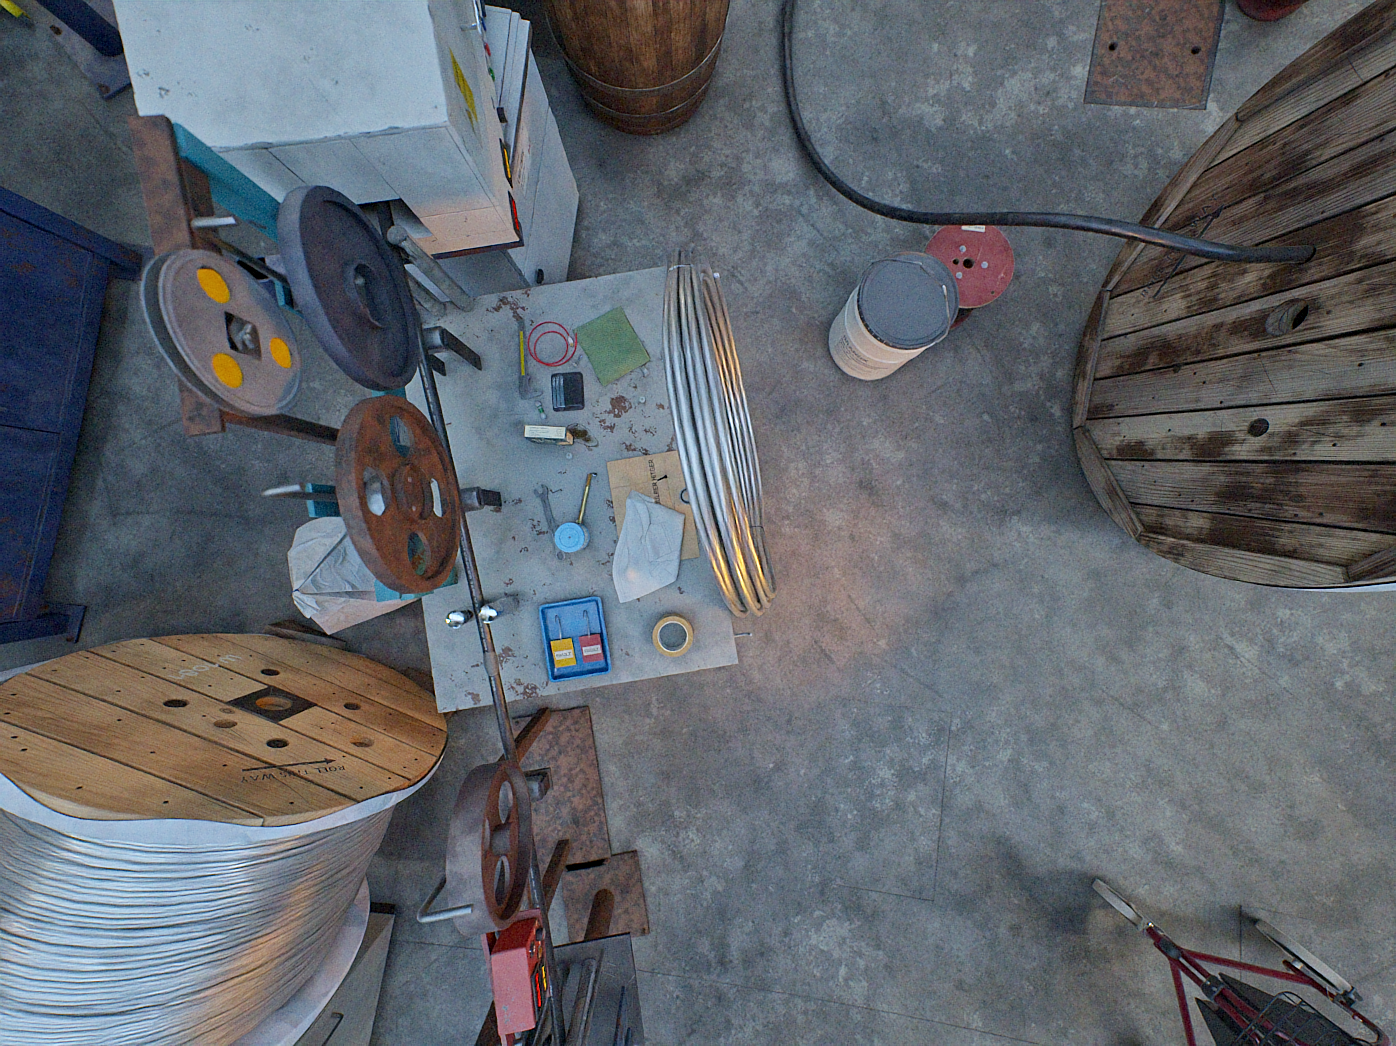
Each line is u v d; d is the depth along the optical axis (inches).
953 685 82.91
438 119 37.49
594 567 57.79
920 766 82.33
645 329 59.02
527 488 58.18
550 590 57.67
